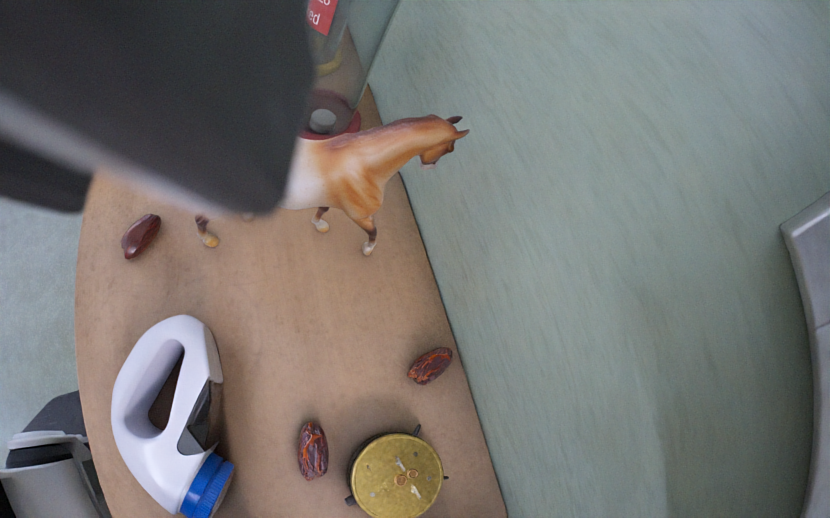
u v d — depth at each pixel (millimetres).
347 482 209
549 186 193
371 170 200
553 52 166
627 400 151
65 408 458
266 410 220
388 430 250
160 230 237
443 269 319
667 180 122
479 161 251
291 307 262
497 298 253
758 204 79
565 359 195
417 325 301
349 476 205
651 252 136
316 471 199
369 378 263
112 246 210
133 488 143
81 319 175
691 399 113
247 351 233
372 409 253
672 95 108
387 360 276
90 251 198
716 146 94
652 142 125
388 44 359
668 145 118
